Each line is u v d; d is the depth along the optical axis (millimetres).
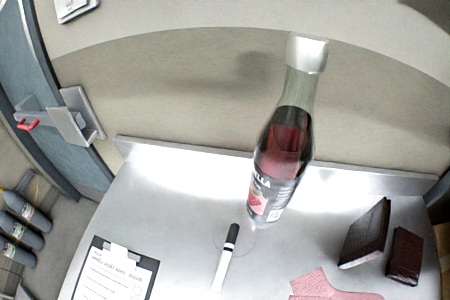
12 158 771
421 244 208
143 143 370
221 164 362
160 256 277
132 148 389
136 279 239
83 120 353
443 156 230
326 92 233
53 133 644
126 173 410
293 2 161
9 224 599
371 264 233
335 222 310
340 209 329
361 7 137
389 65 173
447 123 181
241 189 379
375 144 272
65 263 857
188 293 232
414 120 211
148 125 357
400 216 289
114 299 205
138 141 375
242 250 288
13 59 340
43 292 610
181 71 258
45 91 444
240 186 384
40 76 394
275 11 174
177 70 257
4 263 480
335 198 349
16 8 188
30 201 938
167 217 334
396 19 126
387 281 197
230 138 338
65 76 294
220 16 191
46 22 194
